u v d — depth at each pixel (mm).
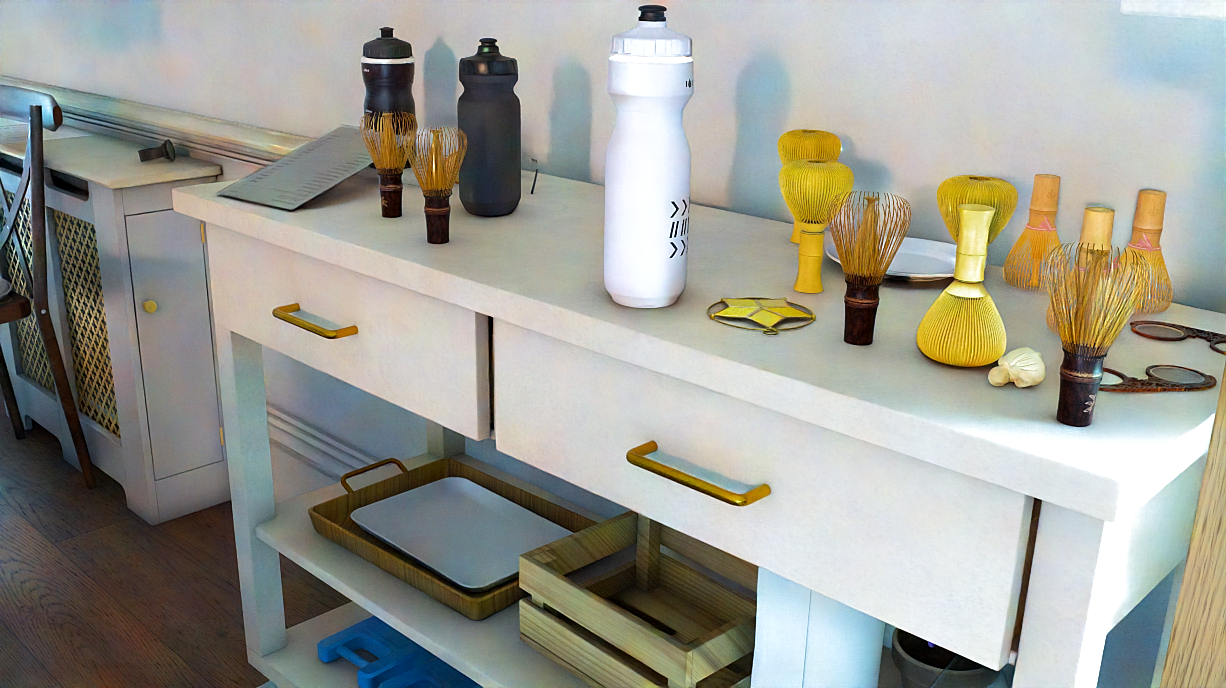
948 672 1169
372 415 2188
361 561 1562
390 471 1837
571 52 1620
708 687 1289
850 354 919
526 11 1665
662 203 992
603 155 1620
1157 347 952
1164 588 1189
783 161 1250
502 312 1083
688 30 1468
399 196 1357
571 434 1075
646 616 1428
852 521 870
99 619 2136
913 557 839
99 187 2304
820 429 873
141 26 2518
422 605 1460
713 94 1463
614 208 1005
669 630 1399
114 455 2560
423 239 1261
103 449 2601
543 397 1092
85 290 2522
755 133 1431
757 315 996
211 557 2371
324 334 1274
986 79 1207
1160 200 1021
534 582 1342
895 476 835
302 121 2141
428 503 1713
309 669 1690
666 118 979
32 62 3004
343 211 1391
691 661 1177
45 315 2494
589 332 1006
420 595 1483
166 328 2412
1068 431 774
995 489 780
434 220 1232
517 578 1517
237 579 2290
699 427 960
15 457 2812
